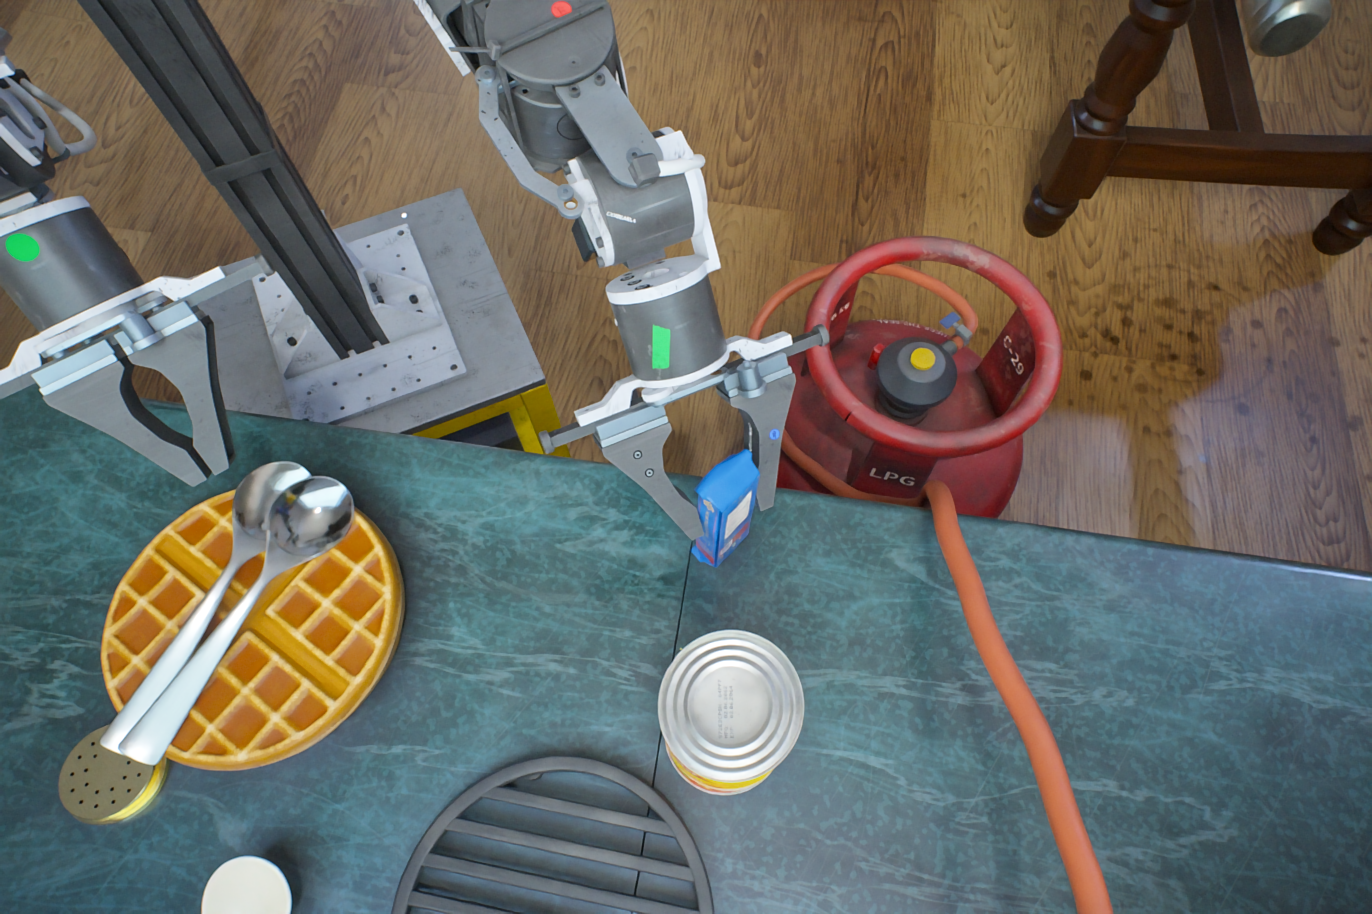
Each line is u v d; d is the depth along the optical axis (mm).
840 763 526
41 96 584
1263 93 1843
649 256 471
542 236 1701
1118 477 1481
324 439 619
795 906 495
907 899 496
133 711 496
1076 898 392
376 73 1883
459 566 579
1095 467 1489
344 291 945
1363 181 1510
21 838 513
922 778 523
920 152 1783
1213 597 568
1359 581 572
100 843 511
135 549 586
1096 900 385
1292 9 865
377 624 527
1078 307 1624
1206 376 1561
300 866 505
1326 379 1557
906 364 876
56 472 610
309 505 550
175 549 550
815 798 518
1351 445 1503
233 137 727
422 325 1033
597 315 1625
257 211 811
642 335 456
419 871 488
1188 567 576
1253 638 556
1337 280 1645
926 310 1624
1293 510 1454
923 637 558
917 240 879
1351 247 1633
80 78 1880
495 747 531
